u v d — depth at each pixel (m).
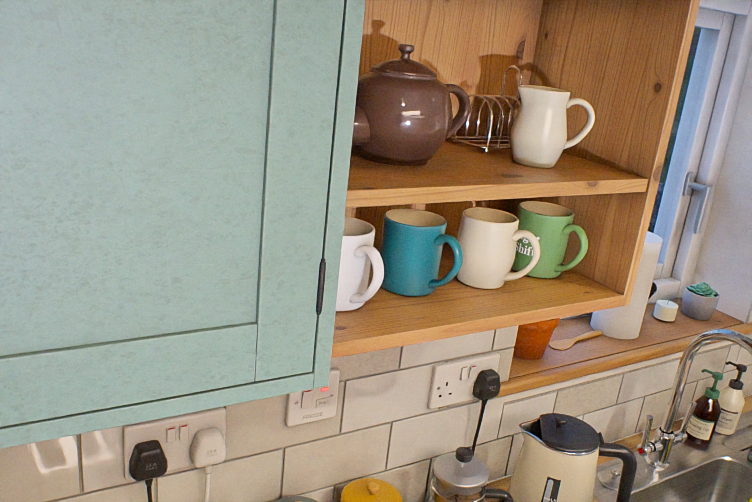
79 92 0.500
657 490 1.468
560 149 0.914
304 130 0.594
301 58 0.571
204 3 0.523
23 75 0.477
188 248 0.583
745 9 1.604
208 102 0.550
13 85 0.476
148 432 0.962
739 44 1.644
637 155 0.948
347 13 0.578
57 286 0.538
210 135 0.560
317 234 0.635
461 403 1.284
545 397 1.407
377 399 1.173
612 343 1.539
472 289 0.946
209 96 0.549
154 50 0.516
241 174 0.585
